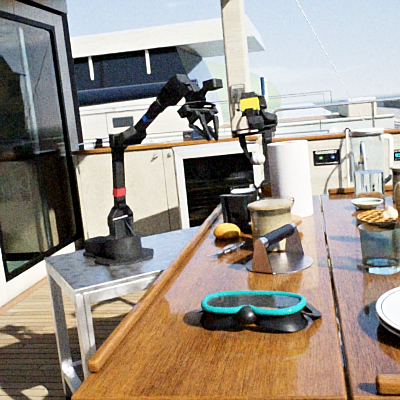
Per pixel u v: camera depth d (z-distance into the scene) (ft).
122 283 5.369
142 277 5.464
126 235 6.111
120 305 10.033
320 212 5.468
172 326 2.947
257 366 2.384
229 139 12.349
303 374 2.268
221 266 3.972
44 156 14.156
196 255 4.360
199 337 2.762
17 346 8.601
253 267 3.727
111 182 13.145
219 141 12.402
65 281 5.506
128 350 2.704
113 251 5.973
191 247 4.511
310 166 13.579
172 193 12.896
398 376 2.038
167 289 3.587
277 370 2.327
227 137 12.668
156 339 2.799
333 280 3.411
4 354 8.343
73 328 9.130
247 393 2.168
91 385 2.385
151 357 2.595
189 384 2.294
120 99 26.450
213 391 2.214
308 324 2.768
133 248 6.012
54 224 14.470
